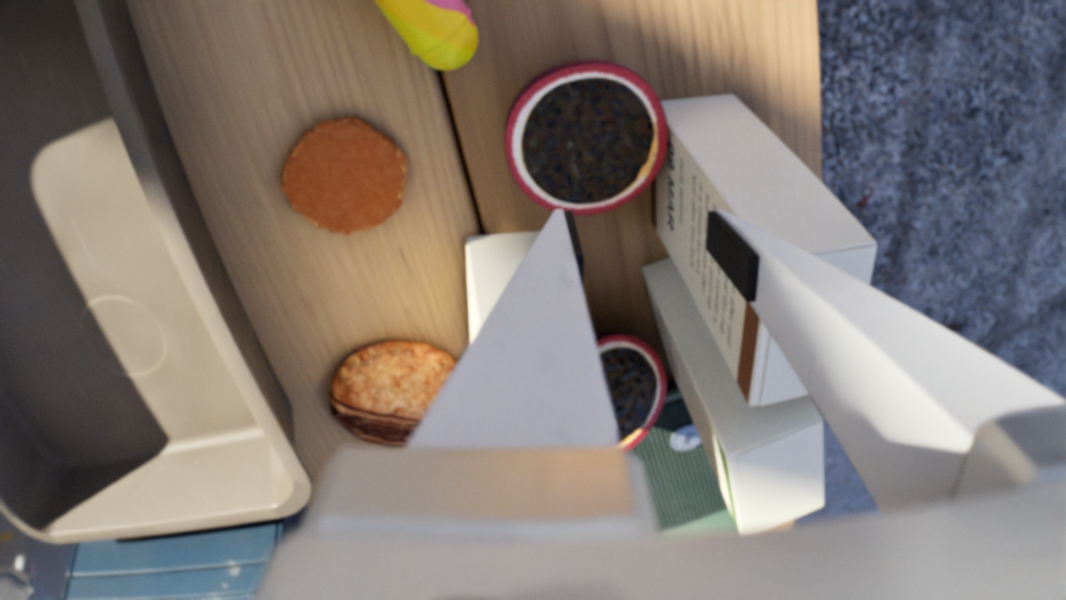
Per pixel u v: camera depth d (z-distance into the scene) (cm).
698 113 29.5
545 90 26.6
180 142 28.0
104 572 35.2
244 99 27.6
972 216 151.4
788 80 31.1
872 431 7.9
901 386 7.3
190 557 36.0
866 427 8.1
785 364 23.6
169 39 25.3
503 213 33.0
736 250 13.3
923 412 6.7
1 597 99.6
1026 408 6.2
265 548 36.3
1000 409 6.2
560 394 6.9
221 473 35.9
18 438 34.2
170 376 34.7
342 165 29.5
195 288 26.2
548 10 27.8
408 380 36.0
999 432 5.3
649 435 42.6
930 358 7.5
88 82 25.1
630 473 5.2
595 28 28.5
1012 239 157.6
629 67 29.8
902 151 137.5
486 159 31.3
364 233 32.4
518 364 7.6
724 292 25.4
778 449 26.3
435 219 32.6
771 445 26.0
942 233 152.4
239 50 26.3
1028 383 6.7
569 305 9.4
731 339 25.5
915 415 6.9
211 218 30.4
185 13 24.9
